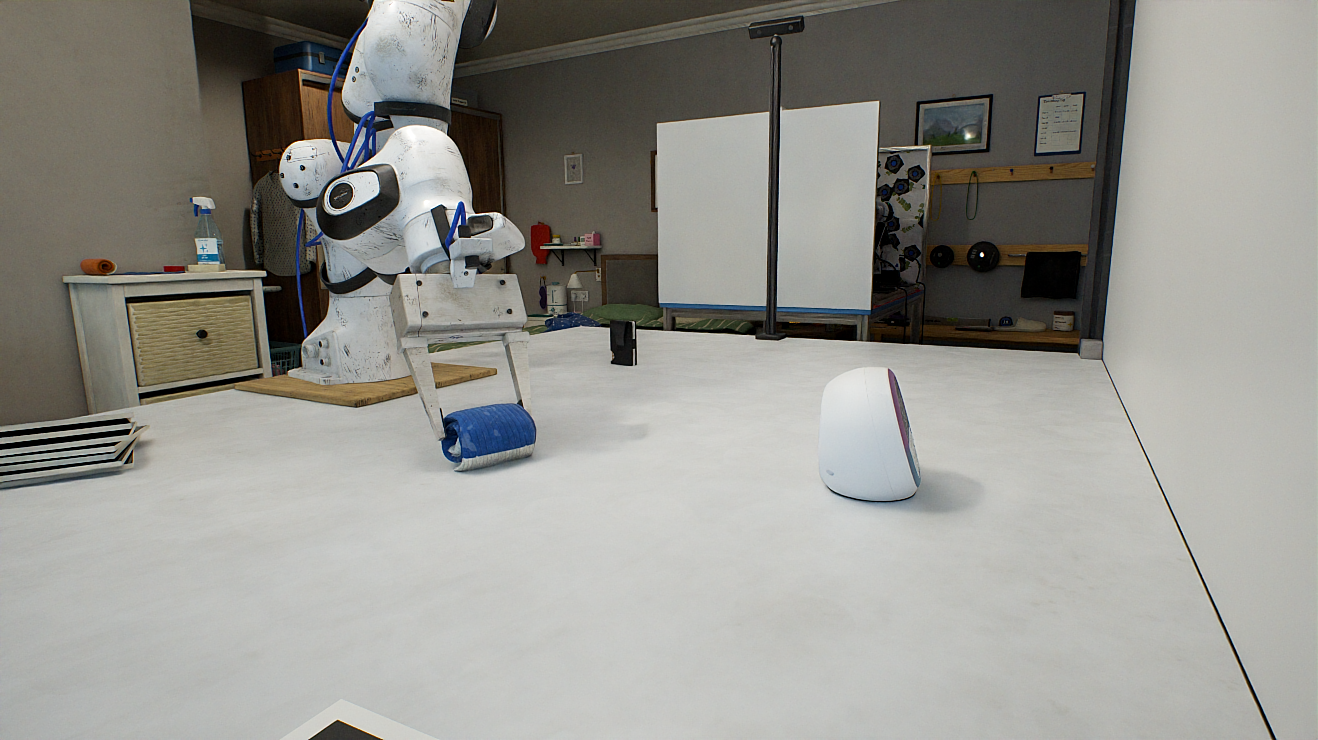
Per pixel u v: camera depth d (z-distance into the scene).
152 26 2.420
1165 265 0.739
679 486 0.676
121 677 0.378
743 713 0.346
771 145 1.646
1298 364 0.336
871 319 2.623
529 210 5.819
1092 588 0.466
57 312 2.256
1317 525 0.297
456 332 0.773
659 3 4.446
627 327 1.347
